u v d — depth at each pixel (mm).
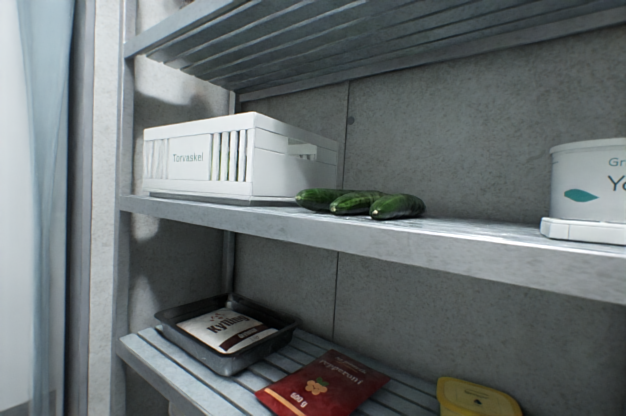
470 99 627
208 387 616
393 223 358
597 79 511
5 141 684
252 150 522
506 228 387
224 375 631
